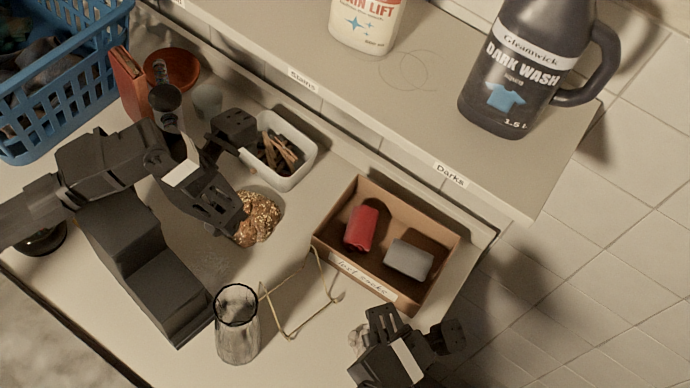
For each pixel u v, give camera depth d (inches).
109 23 41.43
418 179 48.52
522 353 58.64
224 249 44.56
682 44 28.32
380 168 48.00
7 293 39.88
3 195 44.23
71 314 40.53
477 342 62.72
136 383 71.87
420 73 32.04
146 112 45.75
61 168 25.04
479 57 27.86
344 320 43.08
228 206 27.84
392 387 28.69
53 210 24.36
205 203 28.26
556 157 30.42
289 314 42.72
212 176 28.74
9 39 51.07
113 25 42.77
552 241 44.05
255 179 48.03
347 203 47.98
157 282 37.89
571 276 45.76
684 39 28.12
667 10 27.91
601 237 40.71
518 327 55.60
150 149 24.61
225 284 43.18
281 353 41.22
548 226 43.15
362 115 30.29
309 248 41.31
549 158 30.32
